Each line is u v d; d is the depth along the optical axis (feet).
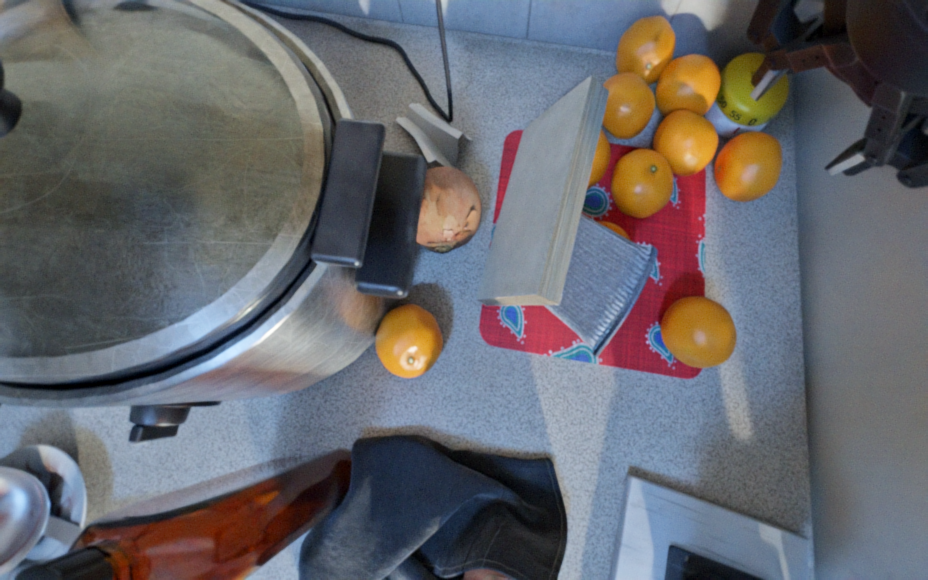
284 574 1.057
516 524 1.008
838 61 0.614
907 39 0.449
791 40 0.739
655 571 1.017
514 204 1.152
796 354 1.172
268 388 0.921
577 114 0.995
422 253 1.248
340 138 0.691
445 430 1.133
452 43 1.419
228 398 0.904
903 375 0.922
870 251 1.041
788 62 0.732
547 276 0.895
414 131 1.288
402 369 1.028
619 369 1.166
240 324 0.647
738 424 1.131
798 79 1.397
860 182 1.097
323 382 1.165
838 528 1.036
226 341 0.668
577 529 1.075
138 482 1.110
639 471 1.106
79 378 0.602
